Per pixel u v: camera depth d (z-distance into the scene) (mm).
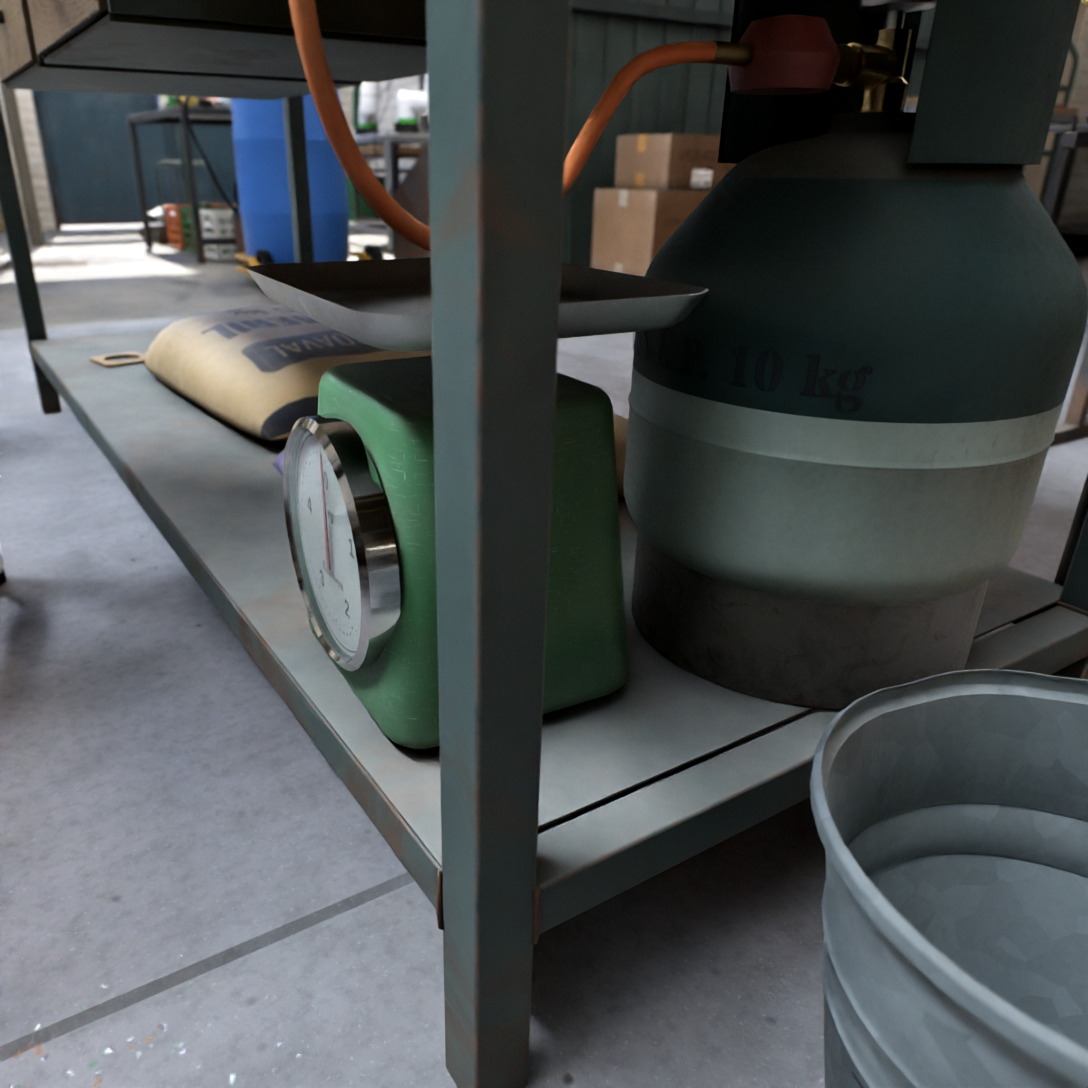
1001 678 515
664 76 3736
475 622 395
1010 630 768
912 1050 365
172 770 846
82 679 995
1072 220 5987
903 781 514
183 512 1008
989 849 537
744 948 657
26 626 1108
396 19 859
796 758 599
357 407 568
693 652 683
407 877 725
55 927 671
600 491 583
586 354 2746
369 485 536
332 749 633
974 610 655
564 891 503
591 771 580
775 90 537
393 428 522
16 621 1120
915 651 632
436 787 564
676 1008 610
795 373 546
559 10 310
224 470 1148
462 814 454
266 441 1270
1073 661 786
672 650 702
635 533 959
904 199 530
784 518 583
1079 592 797
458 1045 536
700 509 621
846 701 642
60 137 7561
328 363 1274
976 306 515
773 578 605
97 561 1291
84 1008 607
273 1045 582
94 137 7692
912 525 567
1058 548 1358
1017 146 532
